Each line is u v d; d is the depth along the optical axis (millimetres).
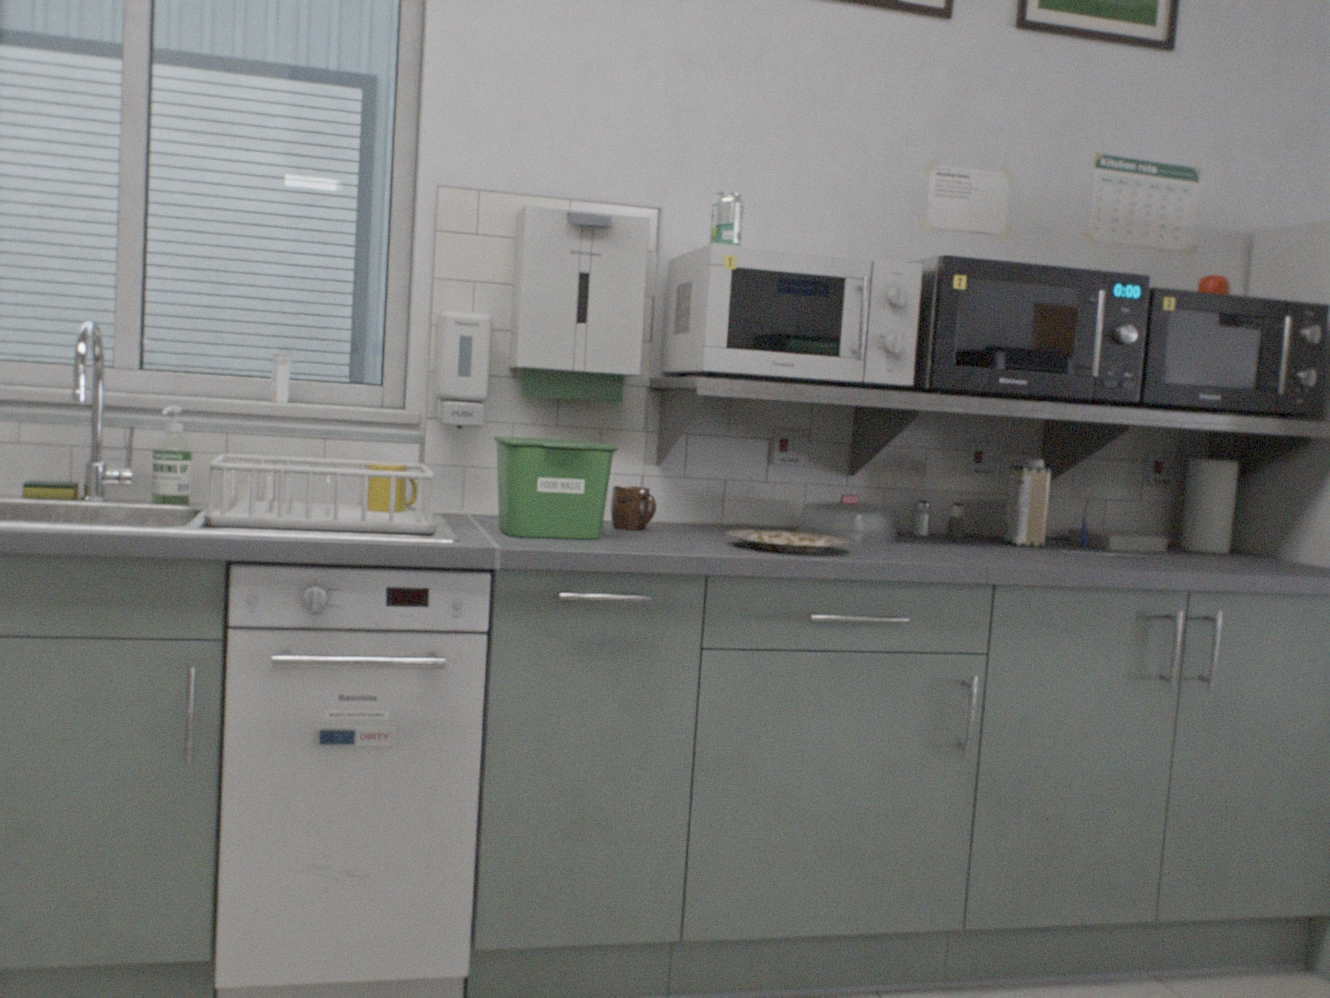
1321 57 3295
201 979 2332
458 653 2308
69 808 2187
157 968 2311
